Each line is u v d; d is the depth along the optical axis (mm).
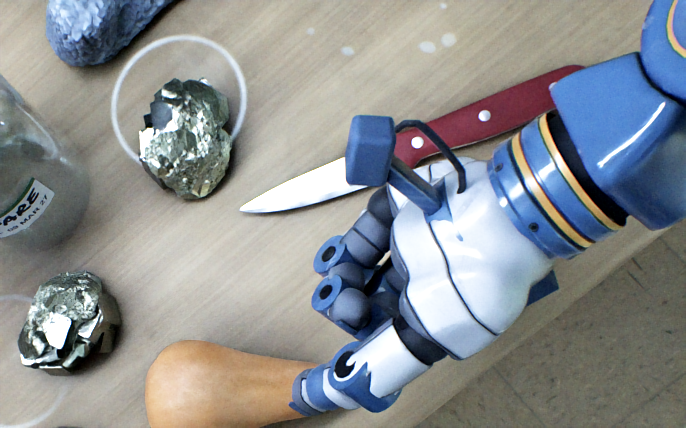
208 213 524
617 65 308
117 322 522
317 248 506
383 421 490
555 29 482
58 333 493
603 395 1192
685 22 285
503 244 340
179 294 525
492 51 490
